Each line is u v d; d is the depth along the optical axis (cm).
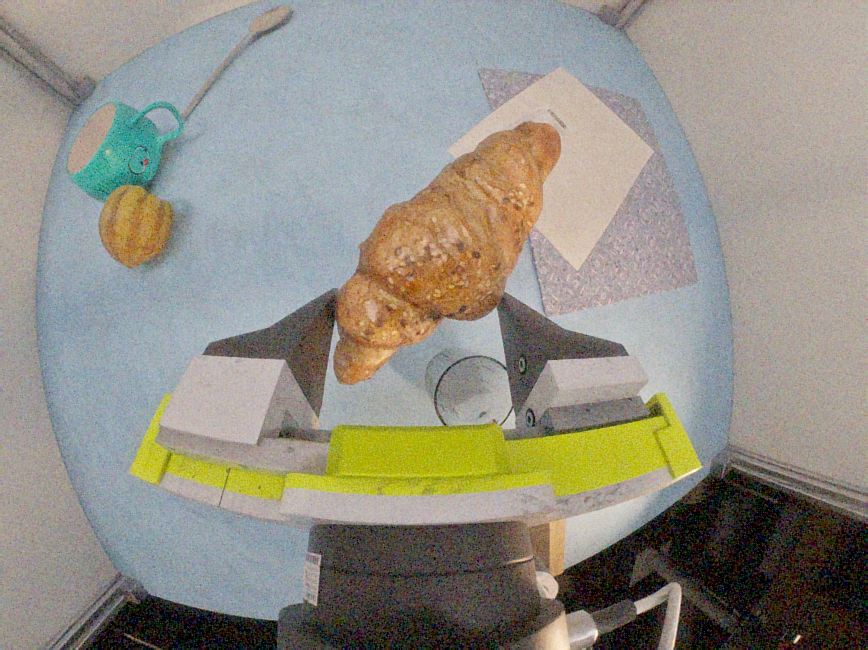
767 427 27.6
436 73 28.4
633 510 32.1
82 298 20.4
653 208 32.5
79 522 15.8
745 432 32.7
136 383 22.3
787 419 23.5
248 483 5.6
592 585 125.1
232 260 24.9
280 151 25.6
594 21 34.0
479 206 9.6
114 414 21.3
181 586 21.2
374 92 27.2
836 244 13.2
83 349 20.4
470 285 10.0
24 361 14.1
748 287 31.8
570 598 122.5
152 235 18.7
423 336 12.1
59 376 18.9
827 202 13.1
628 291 31.2
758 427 29.7
